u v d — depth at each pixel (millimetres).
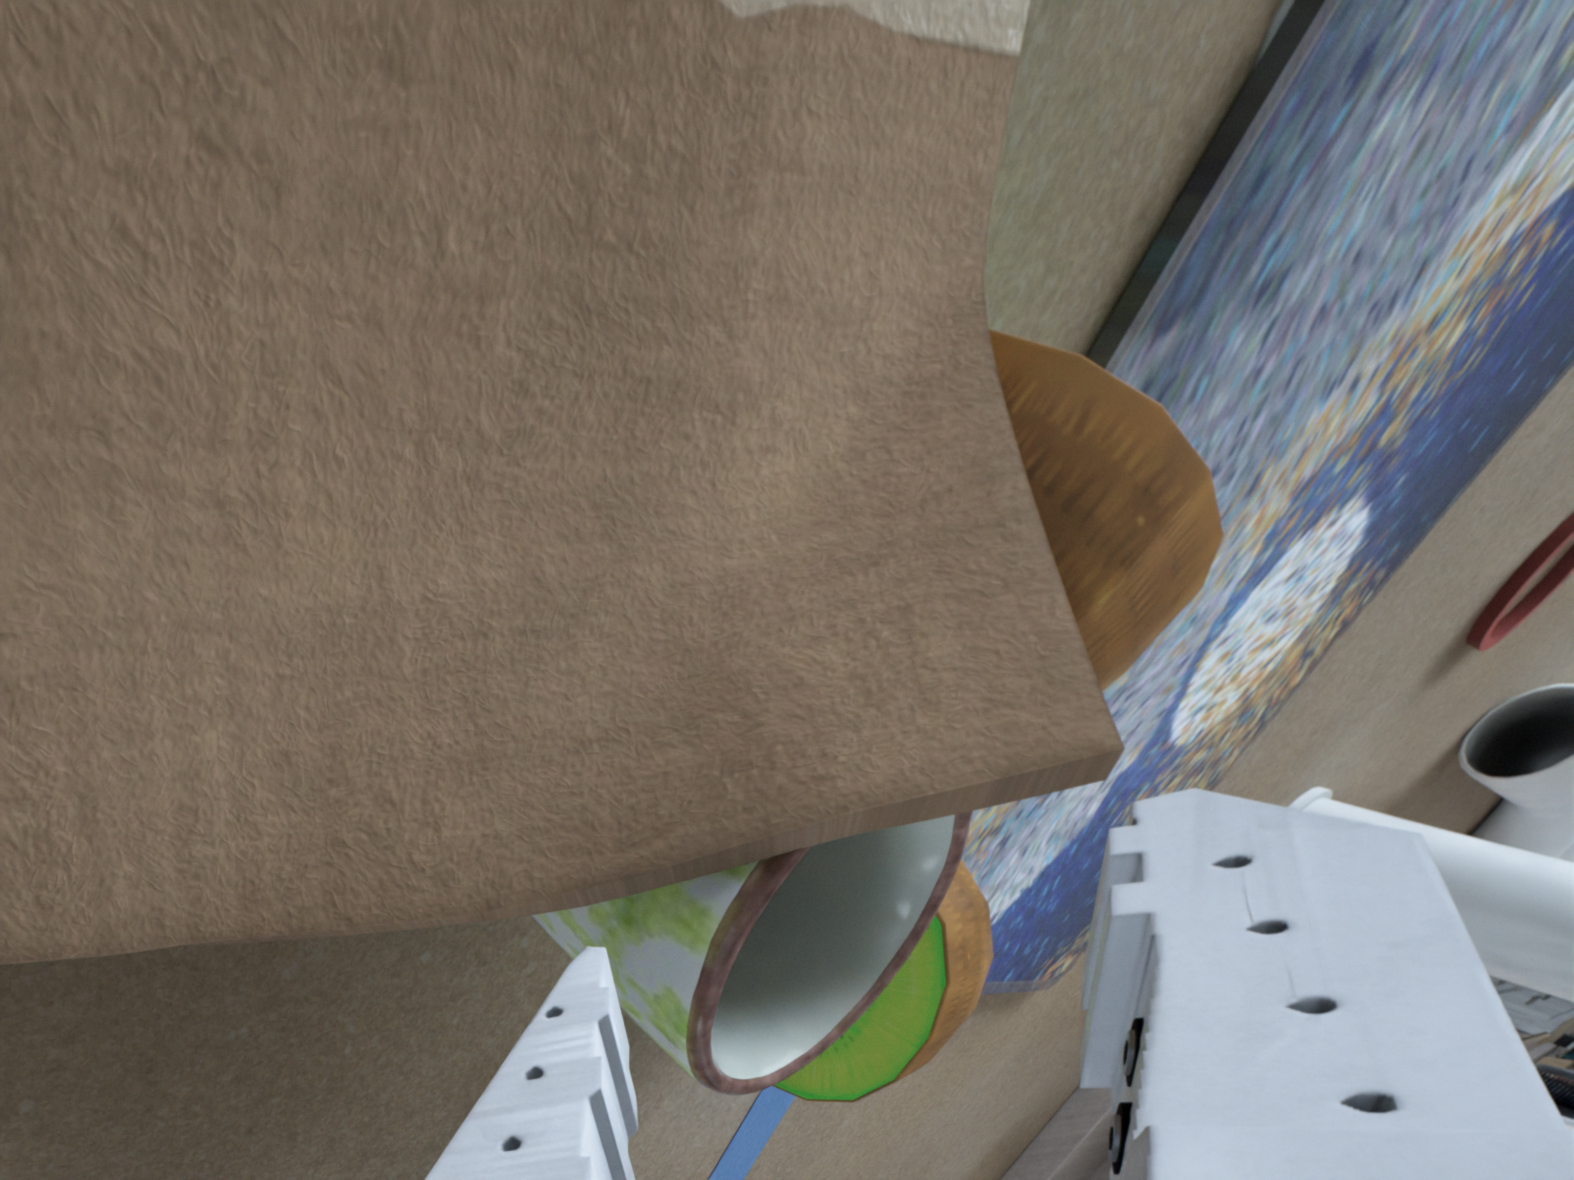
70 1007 137
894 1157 416
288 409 104
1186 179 174
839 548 118
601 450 117
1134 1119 65
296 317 101
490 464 115
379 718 117
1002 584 112
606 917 131
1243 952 73
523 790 117
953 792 105
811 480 121
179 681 110
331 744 118
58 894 114
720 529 120
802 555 119
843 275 120
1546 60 206
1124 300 180
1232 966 73
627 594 118
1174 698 283
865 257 120
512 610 117
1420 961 68
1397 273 219
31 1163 149
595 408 116
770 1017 151
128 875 116
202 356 98
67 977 134
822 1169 372
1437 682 430
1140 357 186
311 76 94
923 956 183
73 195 88
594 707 117
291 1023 163
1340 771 434
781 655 115
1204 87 166
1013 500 116
